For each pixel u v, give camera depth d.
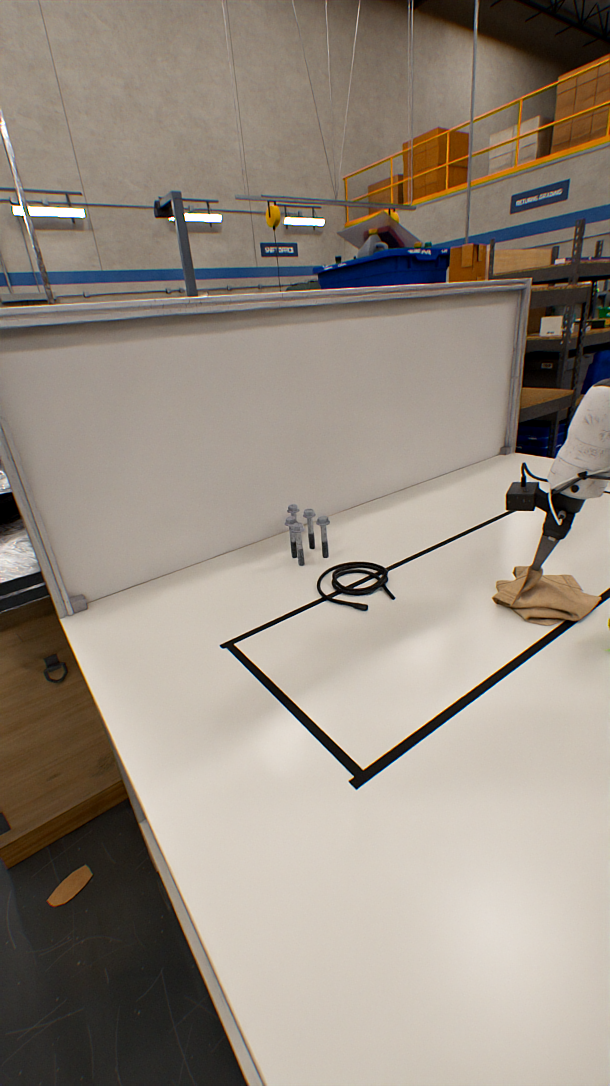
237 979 0.424
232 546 1.249
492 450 1.802
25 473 0.923
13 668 1.262
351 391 1.328
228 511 1.211
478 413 1.687
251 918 0.467
